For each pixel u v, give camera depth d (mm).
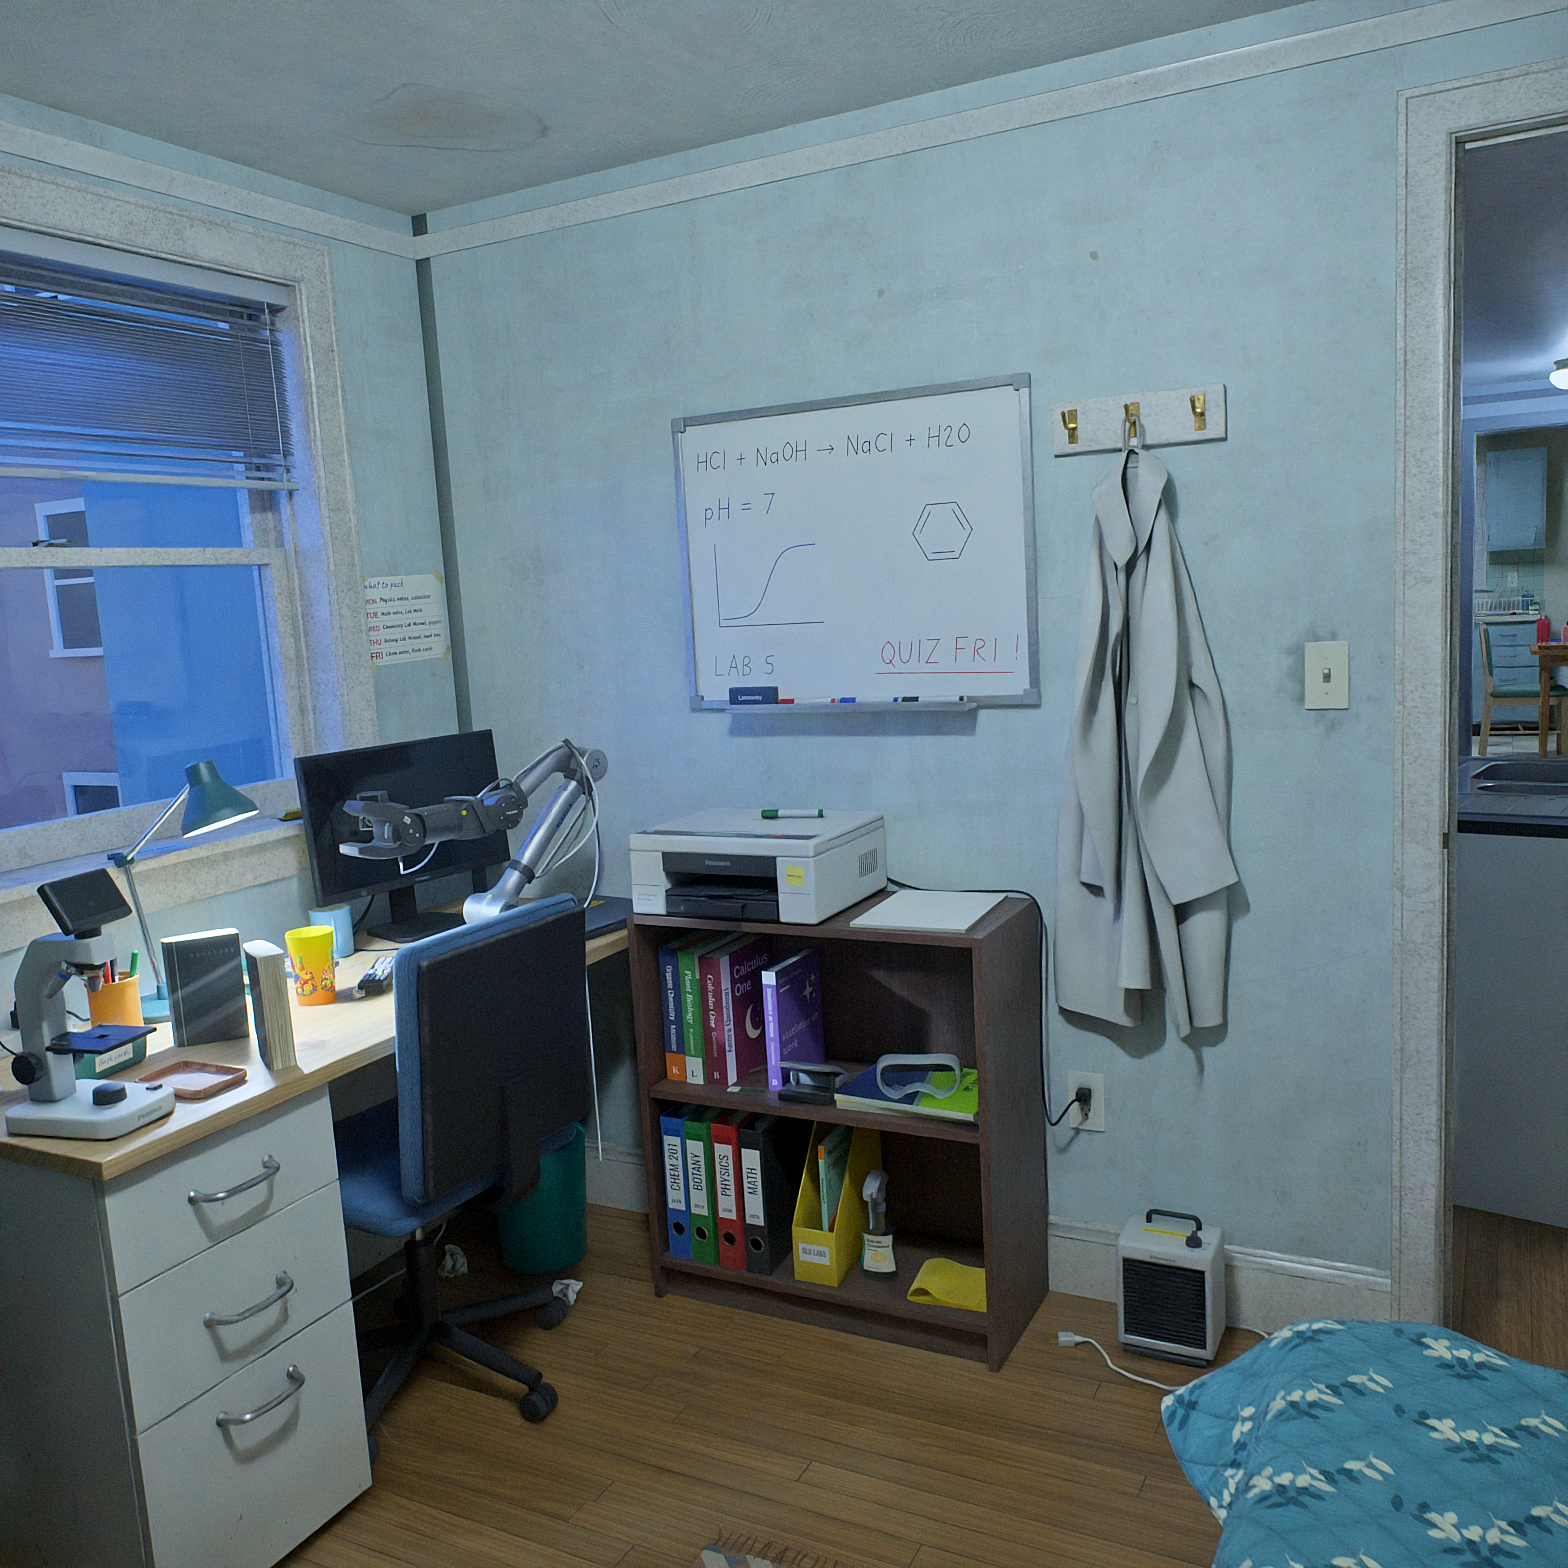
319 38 2114
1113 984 2542
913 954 2741
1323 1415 1373
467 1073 2224
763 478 2770
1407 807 2301
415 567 3116
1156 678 2341
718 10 2098
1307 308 2269
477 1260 3012
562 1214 2927
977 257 2509
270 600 2897
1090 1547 2011
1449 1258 2429
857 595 2714
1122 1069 2617
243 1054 2152
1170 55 2307
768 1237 2677
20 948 2302
